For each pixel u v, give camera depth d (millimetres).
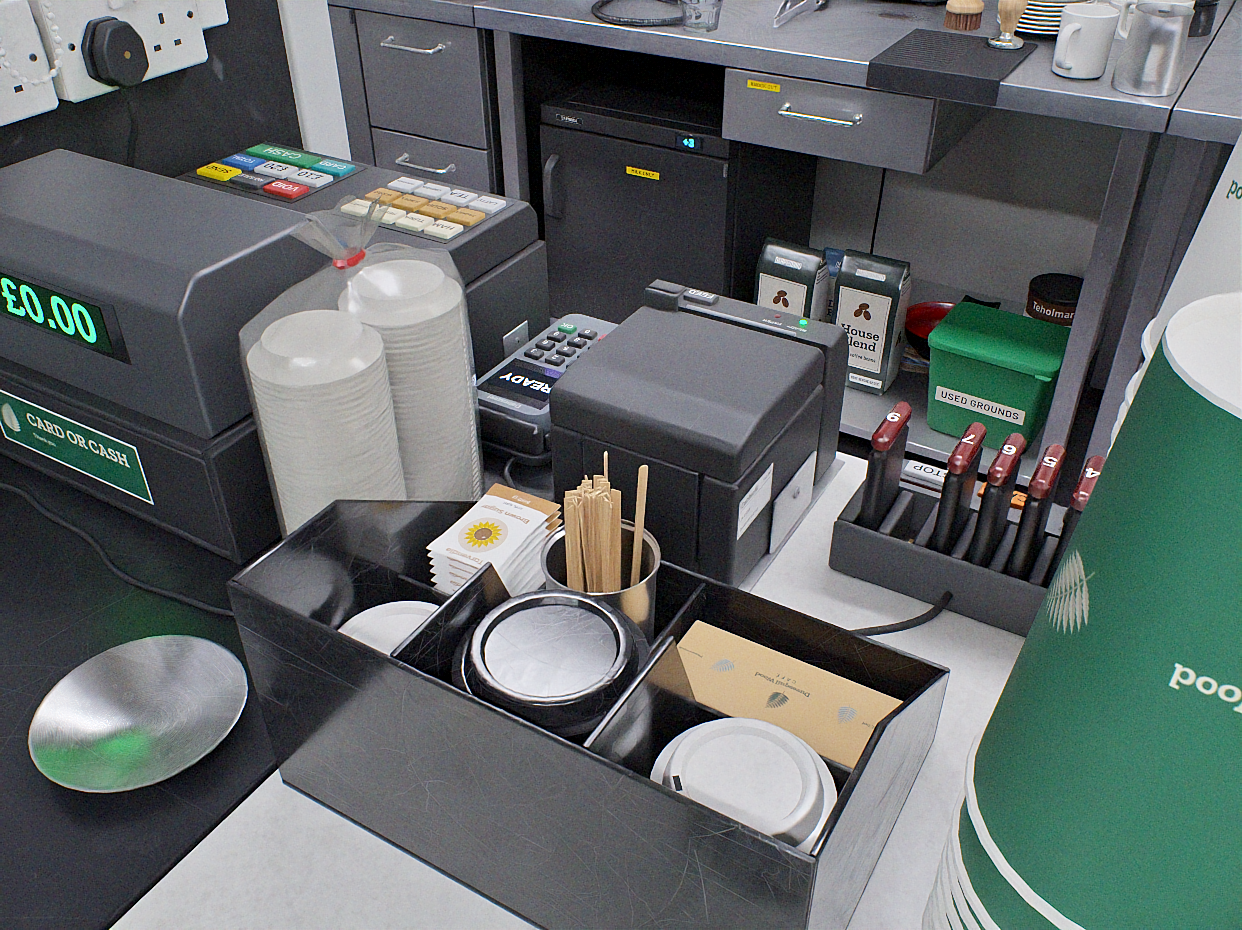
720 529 694
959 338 2041
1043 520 675
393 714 505
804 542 782
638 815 442
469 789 504
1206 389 197
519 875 521
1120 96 1612
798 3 2091
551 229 2390
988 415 2059
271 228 727
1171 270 2345
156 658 678
